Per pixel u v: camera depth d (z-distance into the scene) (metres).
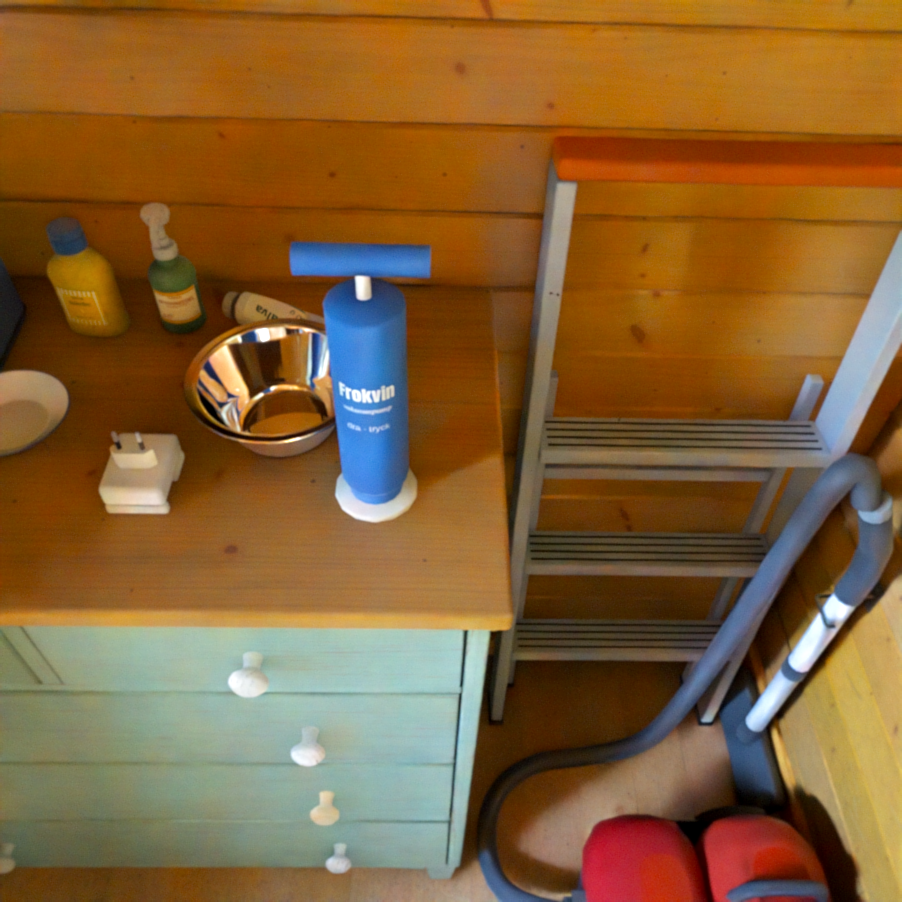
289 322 0.759
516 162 0.802
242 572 0.647
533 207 0.839
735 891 1.085
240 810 1.008
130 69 0.731
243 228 0.855
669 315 0.947
